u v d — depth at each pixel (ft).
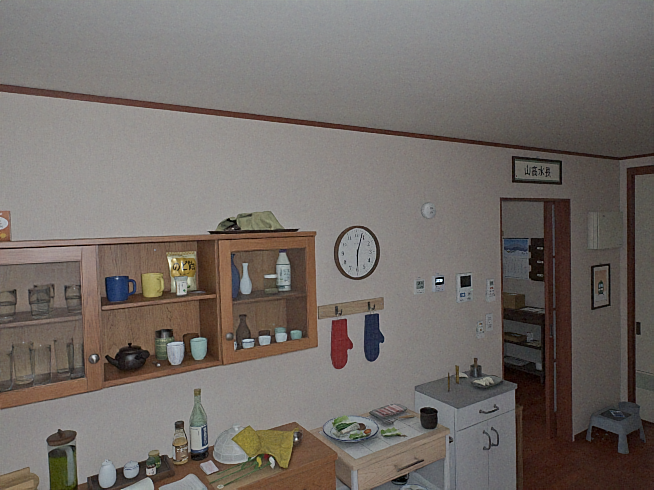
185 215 6.529
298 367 7.577
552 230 12.273
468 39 4.406
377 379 8.502
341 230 8.008
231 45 4.389
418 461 6.937
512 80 5.730
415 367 9.024
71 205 5.753
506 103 6.842
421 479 8.065
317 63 4.939
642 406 13.215
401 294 8.795
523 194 10.853
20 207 5.463
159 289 5.809
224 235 5.867
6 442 5.423
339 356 7.795
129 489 5.197
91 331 5.063
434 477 8.576
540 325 16.348
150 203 6.268
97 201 5.912
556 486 10.169
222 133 6.809
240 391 7.025
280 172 7.343
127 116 6.093
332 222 7.903
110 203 5.996
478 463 8.377
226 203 6.859
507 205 18.654
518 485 9.804
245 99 6.240
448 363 9.536
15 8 3.555
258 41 4.313
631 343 13.274
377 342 8.245
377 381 8.502
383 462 6.737
